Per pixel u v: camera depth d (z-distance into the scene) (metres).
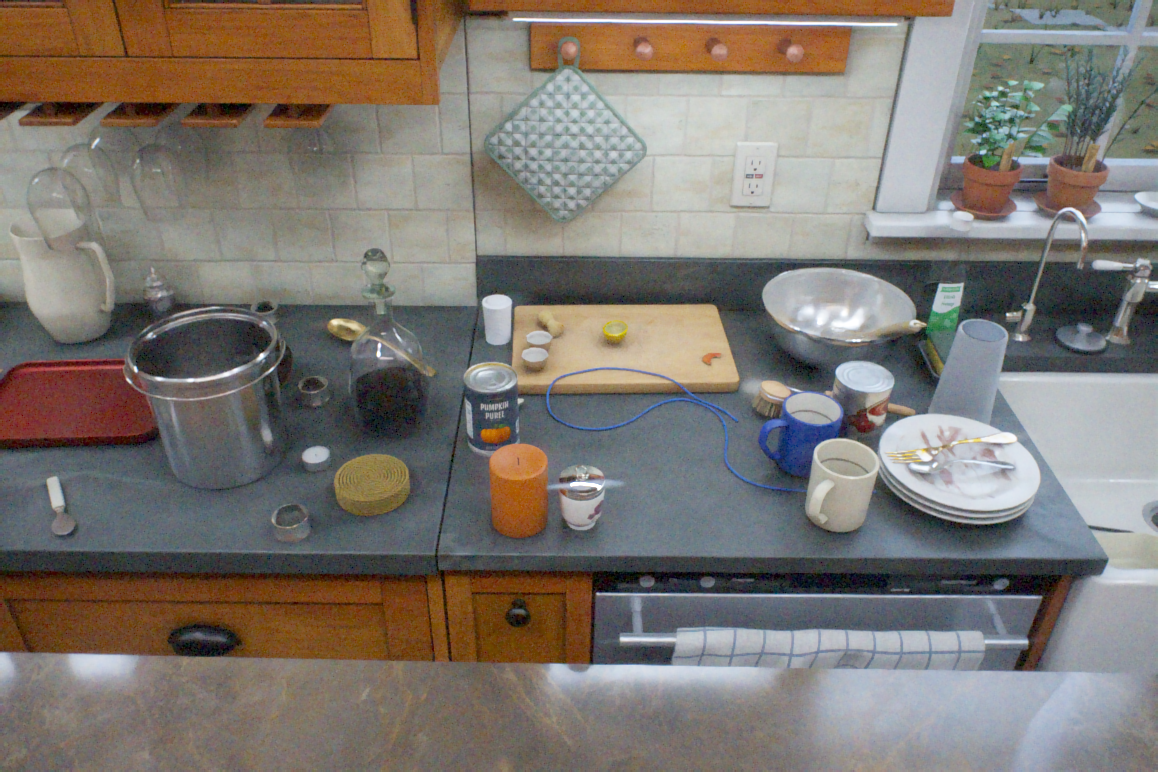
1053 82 1.602
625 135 1.490
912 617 1.299
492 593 1.284
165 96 1.190
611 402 1.479
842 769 1.061
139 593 1.274
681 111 1.531
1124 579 1.217
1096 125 1.555
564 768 1.058
